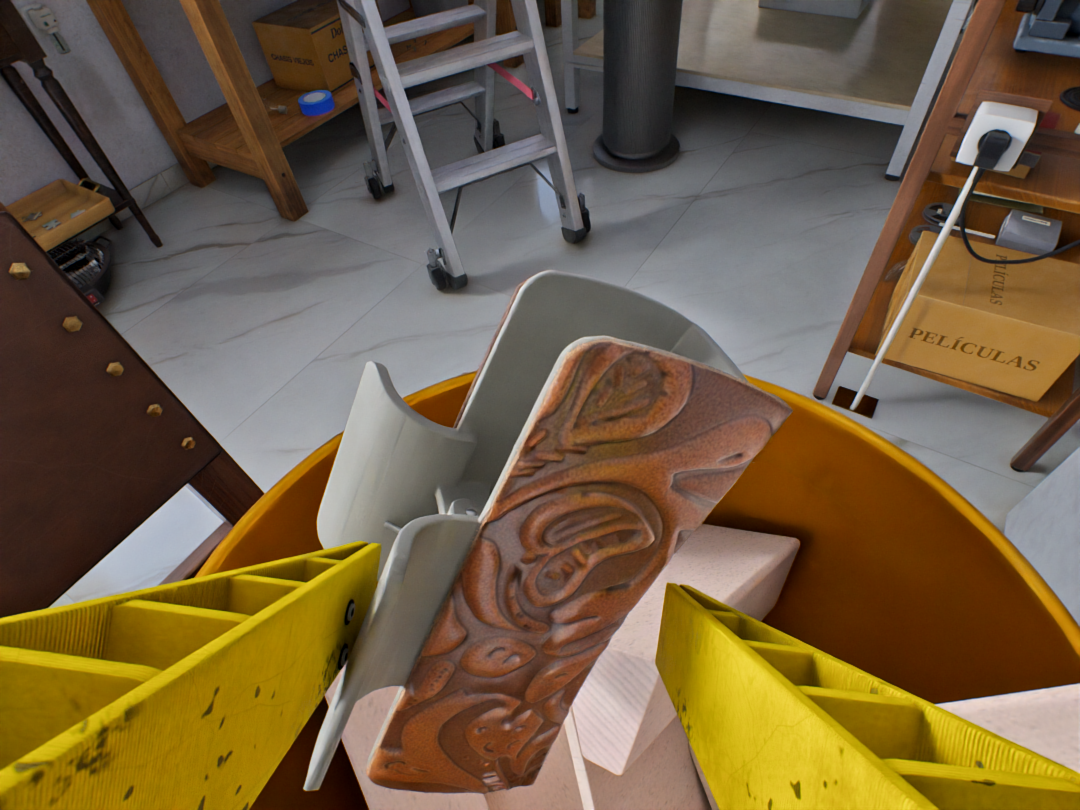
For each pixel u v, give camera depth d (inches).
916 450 50.04
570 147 86.72
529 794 8.59
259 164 73.79
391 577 2.81
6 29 56.67
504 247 72.24
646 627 6.63
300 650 2.58
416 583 3.65
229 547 8.60
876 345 49.43
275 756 2.44
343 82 85.03
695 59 81.38
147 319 68.30
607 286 4.12
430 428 4.23
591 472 3.43
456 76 105.92
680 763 7.87
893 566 9.49
